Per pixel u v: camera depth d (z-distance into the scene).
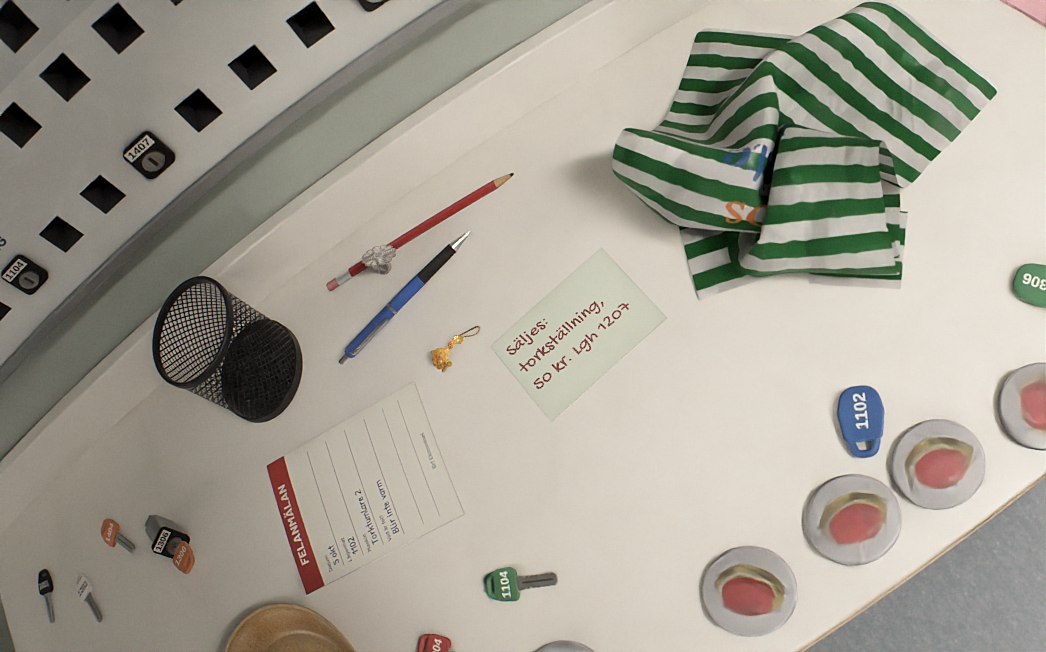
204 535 0.512
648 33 0.669
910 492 0.524
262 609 0.469
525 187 0.624
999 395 0.550
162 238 0.489
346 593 0.501
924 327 0.574
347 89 0.527
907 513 0.525
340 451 0.541
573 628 0.497
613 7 0.622
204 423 0.549
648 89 0.656
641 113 0.647
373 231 0.613
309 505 0.524
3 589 0.474
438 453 0.541
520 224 0.612
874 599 0.504
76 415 0.503
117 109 0.357
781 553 0.516
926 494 0.523
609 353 0.570
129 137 0.375
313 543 0.513
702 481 0.535
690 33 0.677
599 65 0.662
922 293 0.584
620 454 0.543
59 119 0.328
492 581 0.508
